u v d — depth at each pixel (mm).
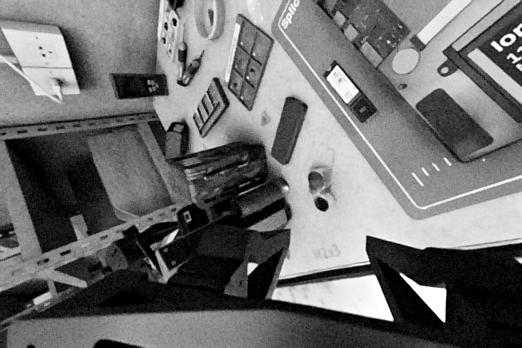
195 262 76
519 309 56
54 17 472
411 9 183
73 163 878
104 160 732
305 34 269
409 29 187
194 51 478
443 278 68
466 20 163
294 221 393
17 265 503
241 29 345
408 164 226
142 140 825
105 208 823
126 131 813
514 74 150
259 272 117
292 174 362
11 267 498
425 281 76
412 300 98
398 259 96
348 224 307
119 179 726
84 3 476
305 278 515
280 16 288
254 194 333
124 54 606
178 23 483
